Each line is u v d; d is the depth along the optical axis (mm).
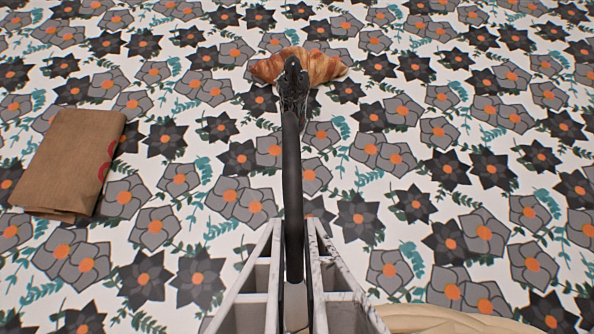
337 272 96
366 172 408
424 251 362
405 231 372
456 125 445
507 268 355
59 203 359
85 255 352
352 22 541
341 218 378
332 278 100
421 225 376
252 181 398
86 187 371
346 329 88
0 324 319
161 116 442
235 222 373
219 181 398
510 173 411
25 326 319
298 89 349
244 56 499
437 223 378
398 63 498
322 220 377
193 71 482
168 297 334
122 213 376
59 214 371
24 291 334
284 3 561
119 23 528
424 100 465
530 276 351
